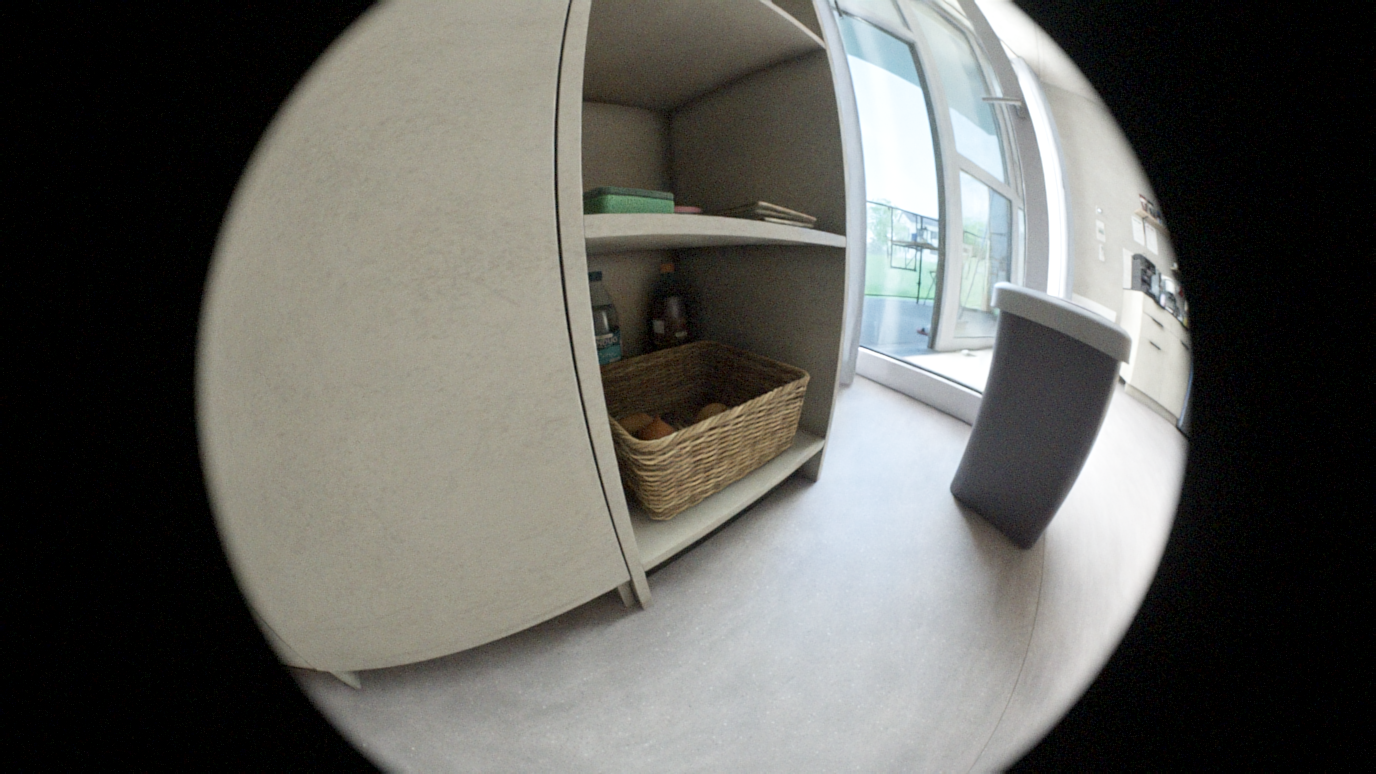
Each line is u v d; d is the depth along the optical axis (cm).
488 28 7.5
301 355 8.2
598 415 25.4
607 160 59.1
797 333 57.3
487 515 20.7
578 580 28.8
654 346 84.5
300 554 7.0
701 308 77.0
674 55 34.8
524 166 15.5
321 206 6.4
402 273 12.7
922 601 32.2
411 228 12.1
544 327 20.4
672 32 27.3
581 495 26.4
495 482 20.7
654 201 27.1
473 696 19.1
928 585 34.5
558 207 18.2
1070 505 32.4
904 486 57.9
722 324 72.9
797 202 47.7
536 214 17.4
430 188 12.0
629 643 33.1
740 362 64.6
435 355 15.8
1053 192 88.5
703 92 50.8
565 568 27.3
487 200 14.9
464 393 17.8
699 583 43.1
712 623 36.3
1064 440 25.3
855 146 72.6
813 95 35.4
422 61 6.0
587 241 23.5
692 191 66.3
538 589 25.6
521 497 22.5
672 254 79.1
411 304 13.8
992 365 41.2
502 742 13.7
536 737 16.4
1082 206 74.7
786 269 54.7
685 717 22.6
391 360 13.7
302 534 7.8
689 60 36.8
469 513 19.6
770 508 57.8
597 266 67.4
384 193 9.8
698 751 17.7
